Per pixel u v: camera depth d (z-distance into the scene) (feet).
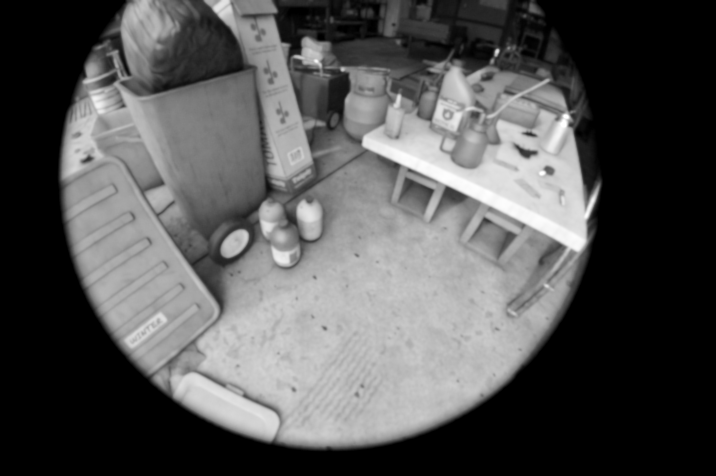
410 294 2.560
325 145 5.043
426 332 2.234
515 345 2.059
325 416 1.665
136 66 1.733
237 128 2.549
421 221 3.434
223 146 2.504
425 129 2.509
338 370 1.962
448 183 1.942
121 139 2.990
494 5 14.811
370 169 4.413
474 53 15.964
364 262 2.869
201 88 2.027
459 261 2.906
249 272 2.696
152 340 1.783
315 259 2.876
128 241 1.765
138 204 1.839
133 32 1.588
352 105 4.645
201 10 1.593
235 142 2.611
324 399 1.772
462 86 2.068
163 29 1.465
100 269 1.576
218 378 1.832
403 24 14.056
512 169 1.975
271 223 2.780
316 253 2.943
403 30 14.241
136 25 1.538
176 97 1.882
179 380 1.756
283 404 1.723
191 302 2.079
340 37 17.099
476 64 13.923
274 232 2.496
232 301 2.413
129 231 1.776
